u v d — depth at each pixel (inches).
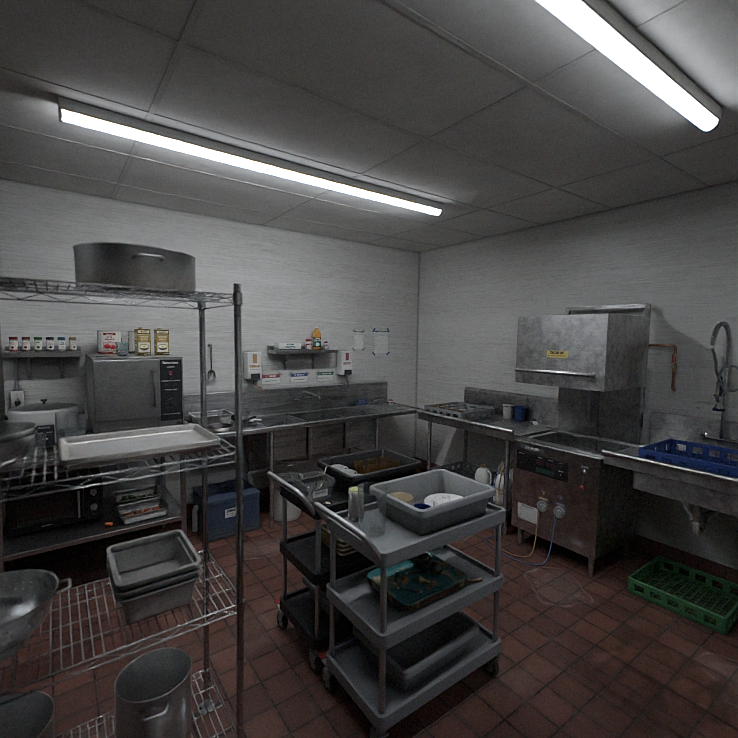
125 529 113.75
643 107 77.37
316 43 61.11
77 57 65.67
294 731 72.30
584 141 90.31
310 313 175.81
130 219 136.33
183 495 121.47
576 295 146.88
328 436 158.42
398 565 84.22
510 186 116.81
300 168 103.52
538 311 158.42
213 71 67.98
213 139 91.21
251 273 160.18
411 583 78.58
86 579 115.70
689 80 69.01
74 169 110.00
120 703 59.00
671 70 65.13
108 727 73.14
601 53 62.95
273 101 76.10
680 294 123.11
